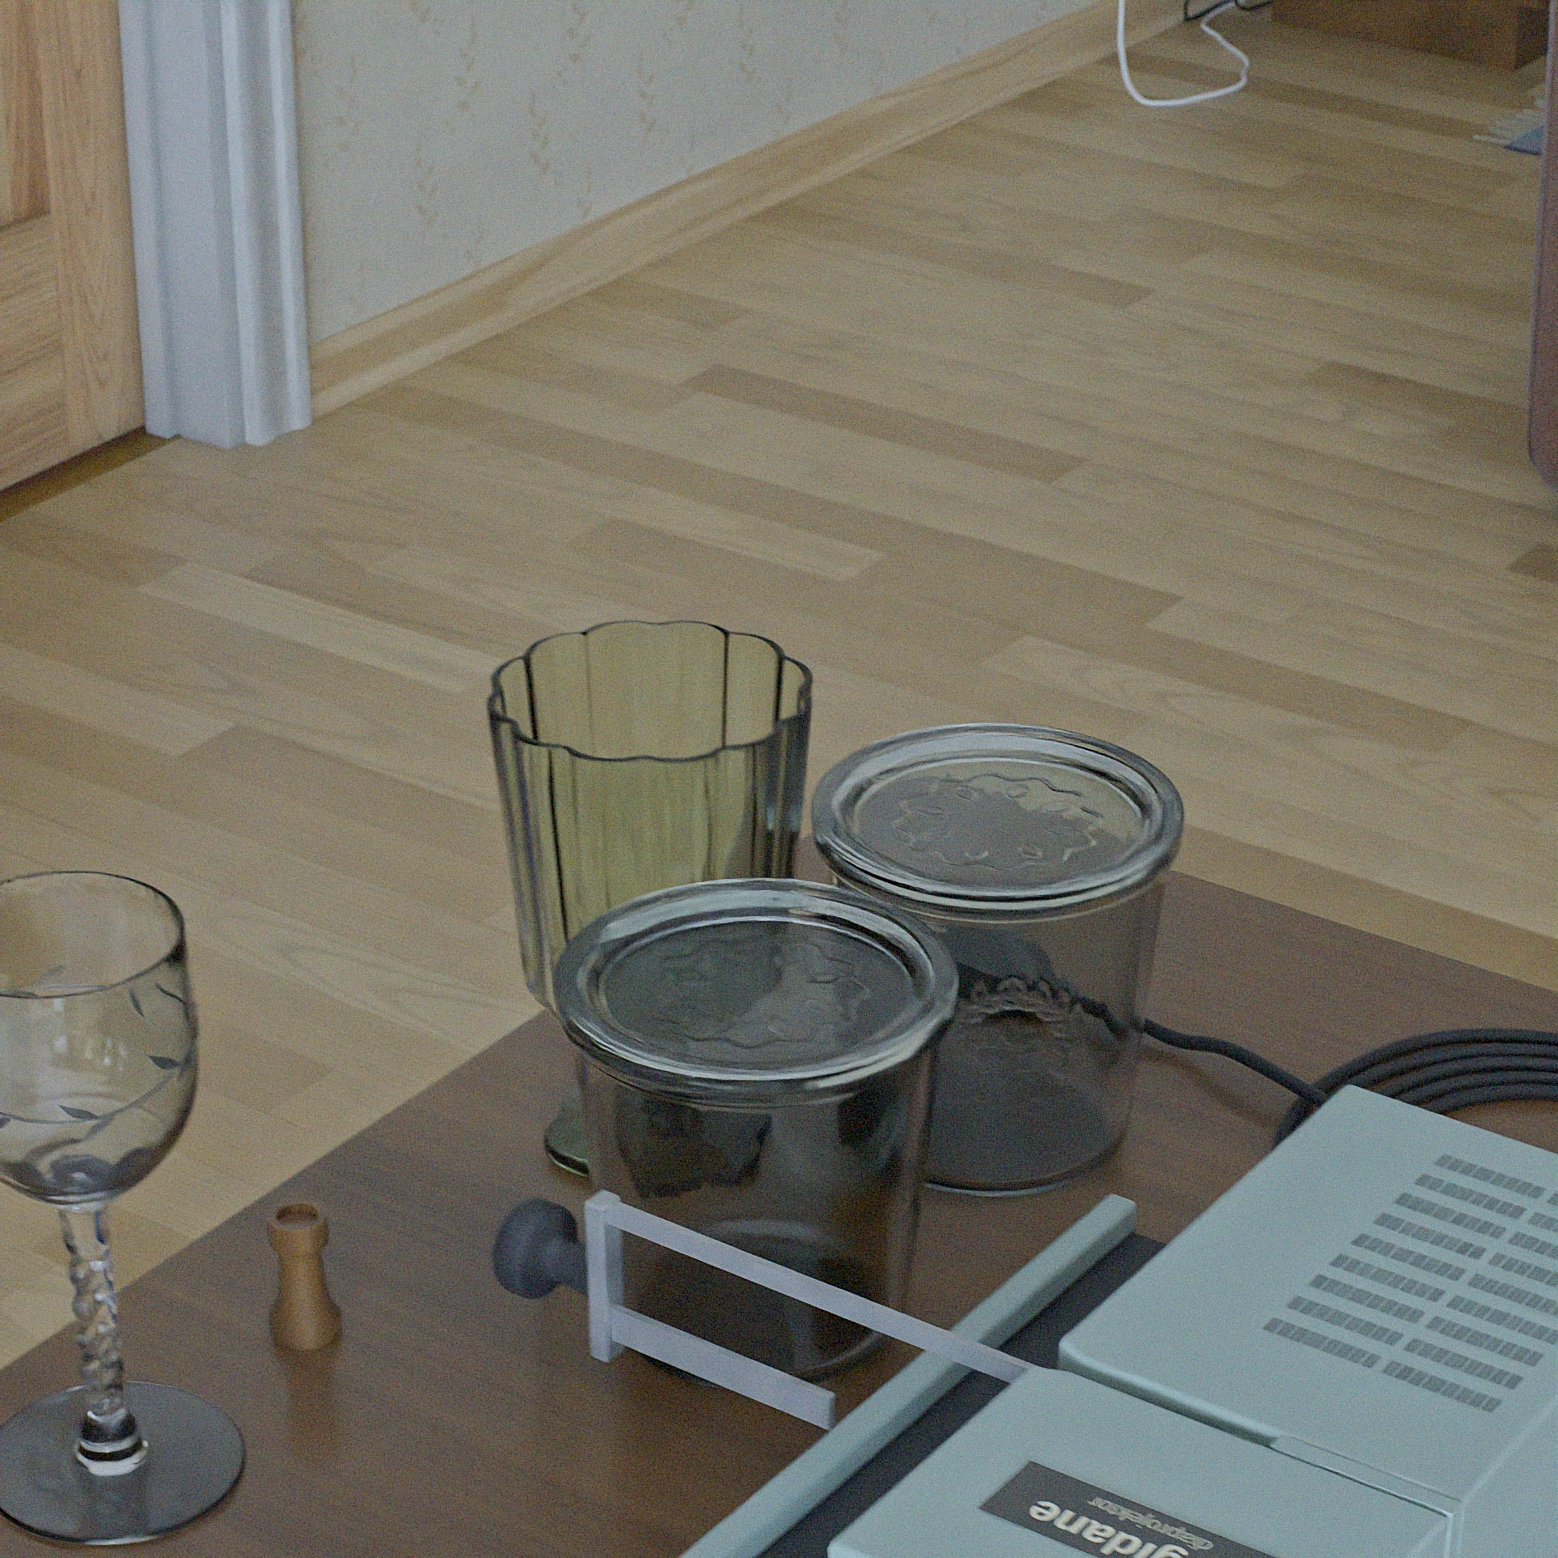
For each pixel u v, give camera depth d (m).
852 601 3.312
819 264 4.038
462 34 3.725
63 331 3.528
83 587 3.349
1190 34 4.766
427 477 3.552
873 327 3.877
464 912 2.847
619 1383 1.110
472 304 3.826
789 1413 1.009
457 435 3.639
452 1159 1.214
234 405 3.603
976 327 3.876
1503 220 4.165
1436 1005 1.291
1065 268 4.026
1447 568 3.368
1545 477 3.387
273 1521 1.054
